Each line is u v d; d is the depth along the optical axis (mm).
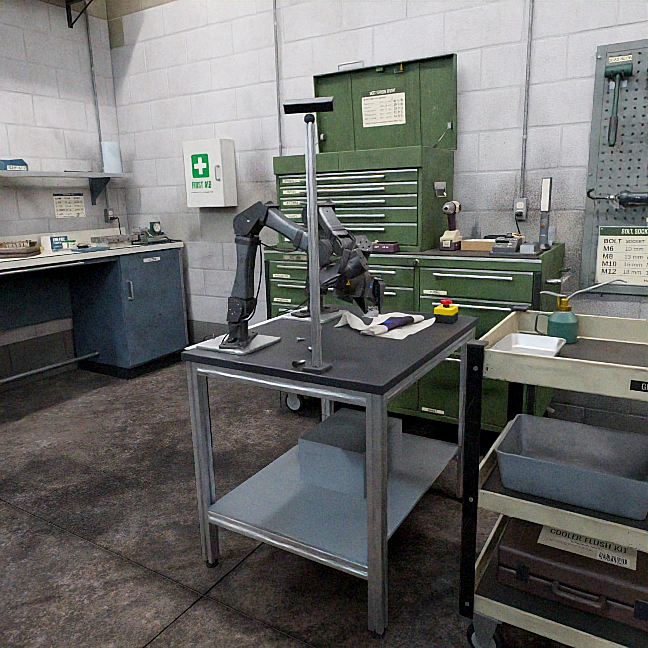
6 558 1963
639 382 1127
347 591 1752
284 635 1584
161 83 3968
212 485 1835
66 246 3654
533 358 1229
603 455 1539
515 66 2746
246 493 1902
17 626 1645
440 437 2831
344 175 2770
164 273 3991
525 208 2810
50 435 2989
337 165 2759
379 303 1810
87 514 2224
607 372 1155
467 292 2460
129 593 1770
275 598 1730
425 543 1980
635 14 2452
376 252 2660
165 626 1629
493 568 1593
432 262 2510
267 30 3432
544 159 2763
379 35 3072
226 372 1666
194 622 1642
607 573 1383
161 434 2962
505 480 1435
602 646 1280
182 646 1555
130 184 4344
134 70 4077
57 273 3915
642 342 1526
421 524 2094
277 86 3440
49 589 1799
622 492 1284
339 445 1871
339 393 1467
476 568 1530
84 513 2232
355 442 1890
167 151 4070
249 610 1683
